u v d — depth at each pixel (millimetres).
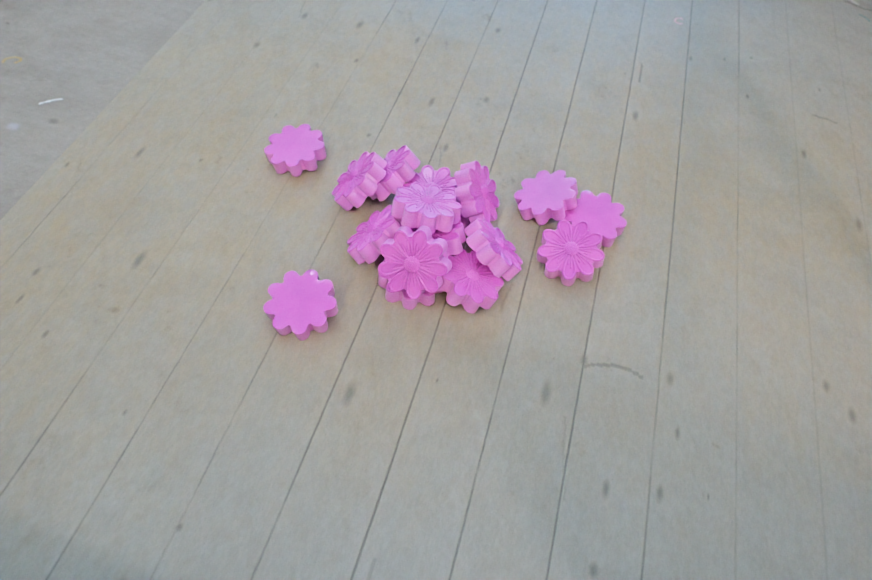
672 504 570
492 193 746
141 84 866
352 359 638
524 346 658
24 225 714
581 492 572
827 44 1014
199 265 695
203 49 918
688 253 744
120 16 954
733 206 792
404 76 908
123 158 783
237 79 883
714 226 771
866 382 655
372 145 821
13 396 596
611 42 985
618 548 545
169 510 544
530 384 633
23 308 652
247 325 655
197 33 940
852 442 615
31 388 601
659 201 790
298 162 760
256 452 577
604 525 556
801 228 777
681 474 587
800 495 581
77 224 719
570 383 636
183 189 759
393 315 671
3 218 718
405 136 834
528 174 806
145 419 590
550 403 622
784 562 546
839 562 548
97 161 778
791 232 772
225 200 752
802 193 812
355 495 560
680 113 893
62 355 623
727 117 893
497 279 681
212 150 800
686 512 567
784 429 619
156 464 566
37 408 590
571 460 589
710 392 638
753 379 650
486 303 667
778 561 546
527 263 722
